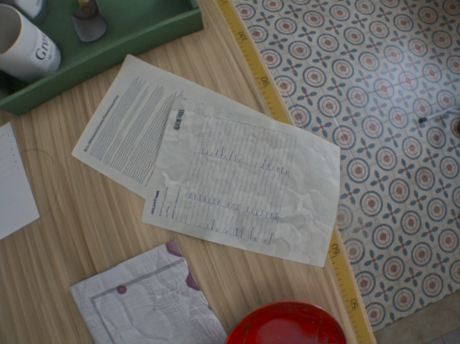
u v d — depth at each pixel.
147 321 0.342
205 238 0.353
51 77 0.345
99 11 0.380
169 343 0.338
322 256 0.348
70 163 0.375
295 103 1.261
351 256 1.172
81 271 0.356
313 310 0.299
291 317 0.330
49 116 0.386
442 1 1.309
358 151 1.226
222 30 0.391
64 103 0.387
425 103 1.243
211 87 0.380
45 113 0.386
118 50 0.358
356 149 1.227
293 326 0.333
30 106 0.379
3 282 0.358
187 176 0.366
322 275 0.346
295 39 1.302
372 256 1.168
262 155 0.364
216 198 0.360
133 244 0.359
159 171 0.368
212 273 0.351
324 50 1.290
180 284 0.347
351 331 0.335
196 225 0.357
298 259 0.349
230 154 0.366
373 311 1.137
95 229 0.363
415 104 1.244
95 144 0.376
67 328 0.347
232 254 0.353
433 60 1.269
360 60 1.279
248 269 0.350
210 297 0.348
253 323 0.321
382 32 1.296
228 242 0.354
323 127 1.244
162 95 0.381
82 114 0.383
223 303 0.346
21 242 0.364
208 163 0.367
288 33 1.307
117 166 0.371
